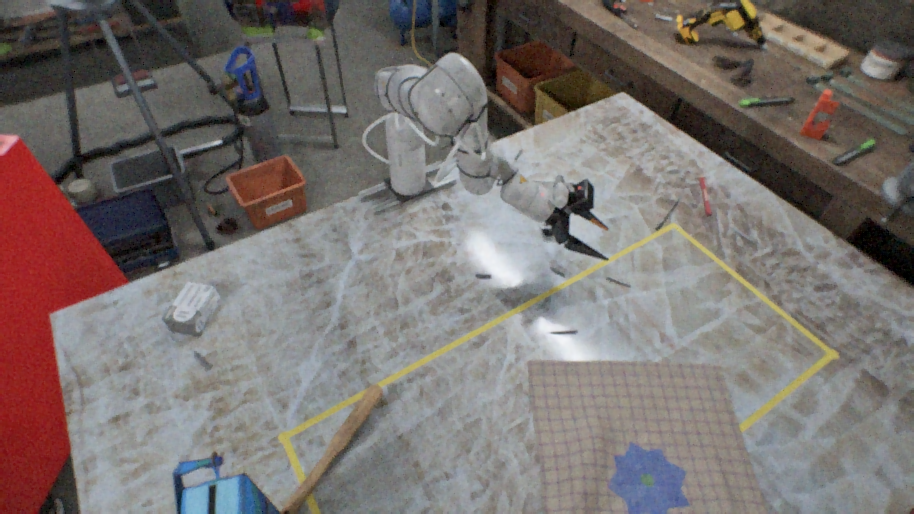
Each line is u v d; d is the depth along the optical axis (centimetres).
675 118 176.2
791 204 150.8
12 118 288.4
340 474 92.3
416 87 75.8
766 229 134.0
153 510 87.9
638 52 175.0
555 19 204.8
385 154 274.2
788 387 105.0
